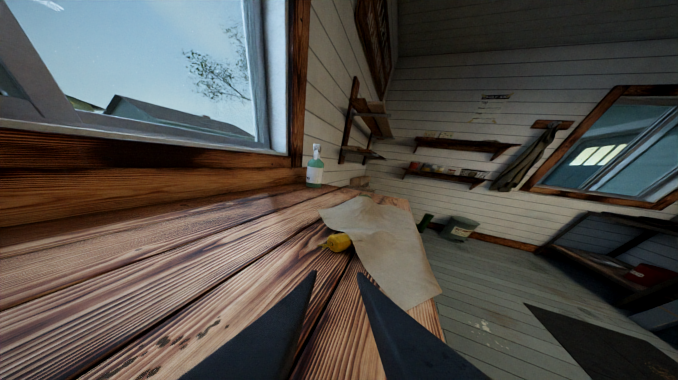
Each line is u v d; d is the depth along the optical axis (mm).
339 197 515
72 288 119
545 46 1155
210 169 347
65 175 198
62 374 78
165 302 118
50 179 190
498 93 1344
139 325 102
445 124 1567
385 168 1980
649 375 691
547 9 917
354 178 1648
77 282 125
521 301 1029
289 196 447
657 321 911
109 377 79
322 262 186
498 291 1094
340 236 206
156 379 80
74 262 142
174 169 291
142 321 104
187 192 324
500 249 1766
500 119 1411
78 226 193
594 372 674
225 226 238
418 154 1775
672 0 801
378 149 1906
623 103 1173
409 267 196
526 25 1025
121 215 231
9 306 104
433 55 1382
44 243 159
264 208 331
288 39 422
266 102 510
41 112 204
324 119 730
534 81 1246
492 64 1284
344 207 361
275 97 496
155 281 134
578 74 1158
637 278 1095
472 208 1825
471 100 1423
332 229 258
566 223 1576
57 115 214
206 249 182
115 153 229
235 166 404
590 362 712
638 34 988
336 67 664
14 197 175
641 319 961
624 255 1461
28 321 97
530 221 1678
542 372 652
